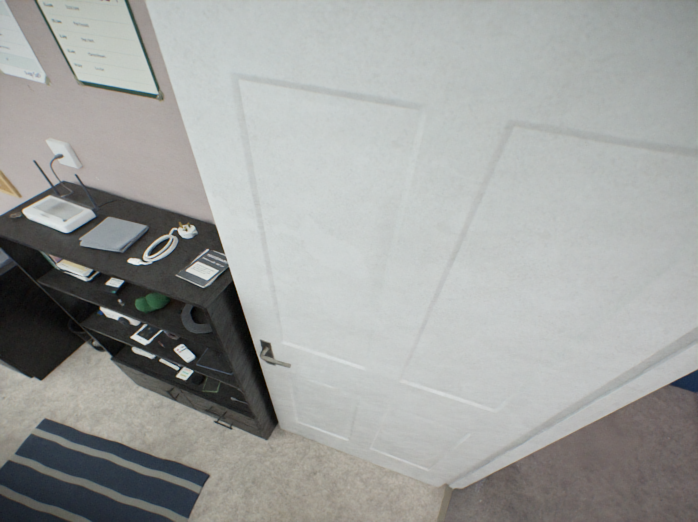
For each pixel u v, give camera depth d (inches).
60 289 53.37
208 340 48.30
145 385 82.17
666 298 22.55
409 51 17.10
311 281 34.33
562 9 14.23
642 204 18.85
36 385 88.46
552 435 43.32
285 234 30.39
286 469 77.53
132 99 37.41
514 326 29.43
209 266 41.93
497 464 56.70
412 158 21.36
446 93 17.93
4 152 54.67
